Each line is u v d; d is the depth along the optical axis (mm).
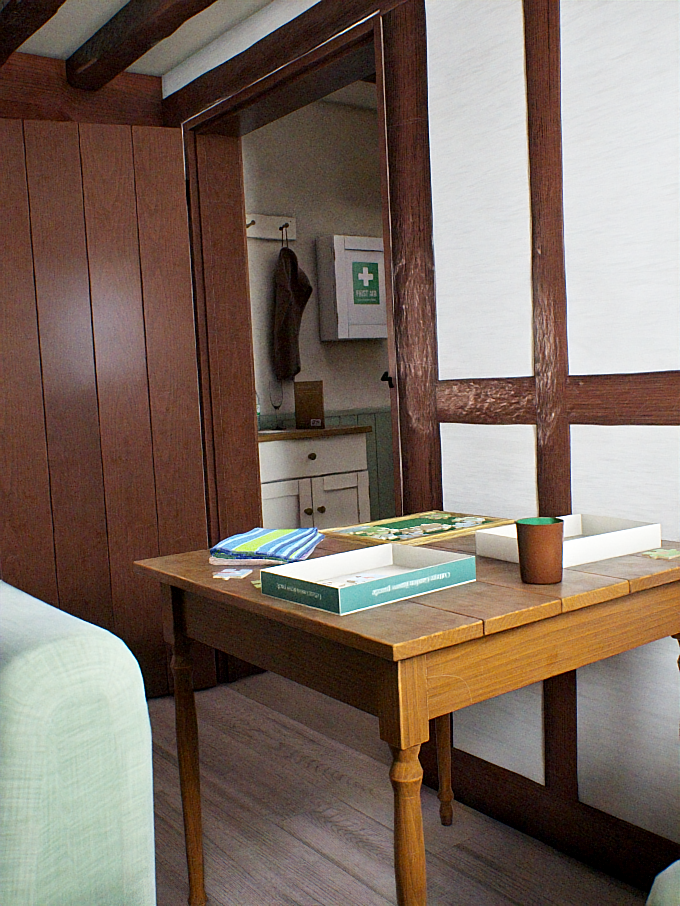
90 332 2958
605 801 1888
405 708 1162
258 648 1465
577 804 1942
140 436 3038
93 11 2629
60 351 2926
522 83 1900
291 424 4144
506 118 1944
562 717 1956
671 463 1694
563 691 1947
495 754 2139
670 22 1619
